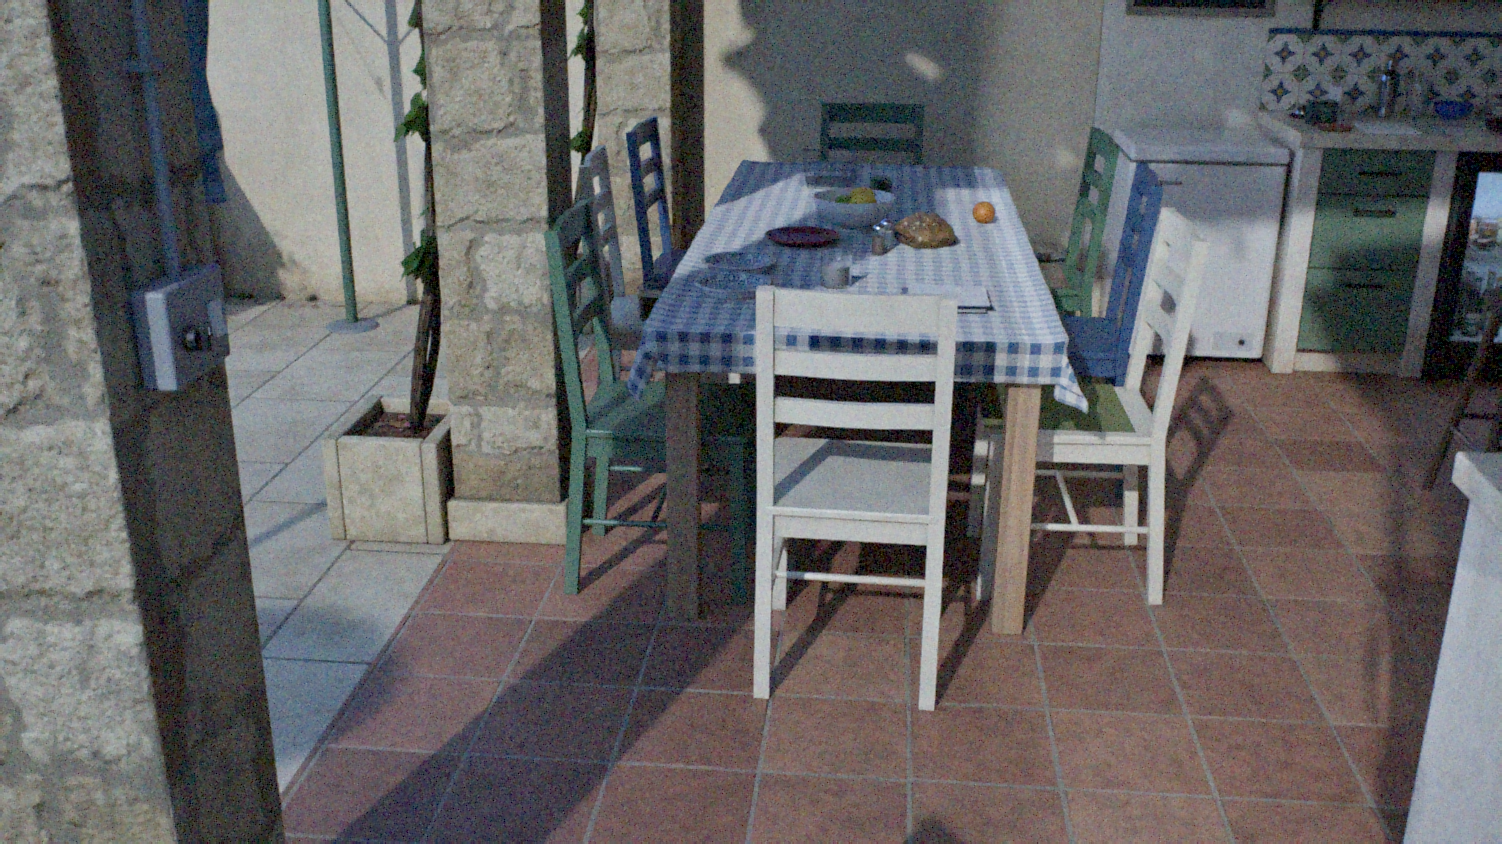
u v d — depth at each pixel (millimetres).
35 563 1686
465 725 3122
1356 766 2994
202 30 3923
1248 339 5550
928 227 4120
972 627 3566
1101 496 4365
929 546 3093
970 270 3900
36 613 1709
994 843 2743
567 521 3975
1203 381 5431
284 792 2881
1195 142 5424
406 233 6299
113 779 1782
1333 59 5691
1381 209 5274
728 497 4332
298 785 2906
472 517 3988
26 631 1719
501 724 3127
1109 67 5792
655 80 5679
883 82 5894
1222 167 5340
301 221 6324
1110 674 3352
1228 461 4645
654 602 3679
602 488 4013
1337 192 5268
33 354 1593
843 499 3153
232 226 6361
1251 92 5775
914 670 3362
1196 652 3451
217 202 3913
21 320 1581
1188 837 2763
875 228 4030
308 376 5404
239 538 1958
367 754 3012
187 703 1825
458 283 3780
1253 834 2772
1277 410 5121
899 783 2930
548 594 3720
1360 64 5688
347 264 5928
